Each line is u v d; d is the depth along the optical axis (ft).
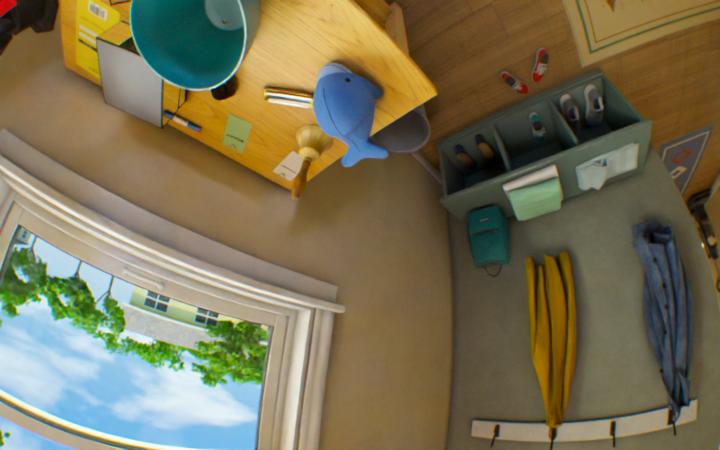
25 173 0.517
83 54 0.703
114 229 1.001
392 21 1.771
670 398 0.770
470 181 4.777
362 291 2.579
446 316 3.784
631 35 1.406
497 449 2.275
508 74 2.806
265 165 1.895
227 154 1.785
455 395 3.232
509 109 3.387
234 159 1.840
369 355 2.373
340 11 0.830
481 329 3.482
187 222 1.494
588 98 2.450
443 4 2.191
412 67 1.066
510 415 2.455
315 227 2.370
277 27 0.897
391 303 2.866
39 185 0.607
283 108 1.373
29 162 0.566
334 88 0.965
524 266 3.369
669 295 1.236
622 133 1.766
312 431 1.591
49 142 0.708
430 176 4.868
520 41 2.356
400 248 3.323
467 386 3.175
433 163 5.013
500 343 3.142
